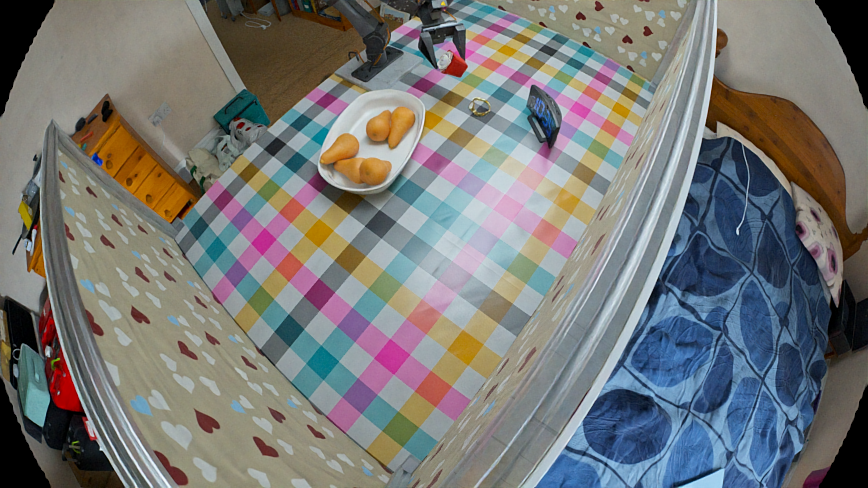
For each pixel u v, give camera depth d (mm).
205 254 819
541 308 642
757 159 1030
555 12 1060
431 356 710
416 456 628
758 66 942
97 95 1023
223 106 1857
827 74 544
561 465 817
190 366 389
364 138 925
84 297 253
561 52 1081
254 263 804
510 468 146
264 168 917
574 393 158
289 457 392
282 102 2150
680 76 262
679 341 942
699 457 767
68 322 175
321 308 756
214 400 369
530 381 164
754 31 824
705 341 928
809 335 835
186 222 862
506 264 782
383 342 724
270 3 2752
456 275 776
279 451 387
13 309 727
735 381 849
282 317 750
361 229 828
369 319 744
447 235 815
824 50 460
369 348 720
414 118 895
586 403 156
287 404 568
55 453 765
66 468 788
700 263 1029
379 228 828
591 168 878
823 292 895
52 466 597
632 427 823
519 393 168
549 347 186
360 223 835
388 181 799
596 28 1005
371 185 803
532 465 145
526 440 156
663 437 788
